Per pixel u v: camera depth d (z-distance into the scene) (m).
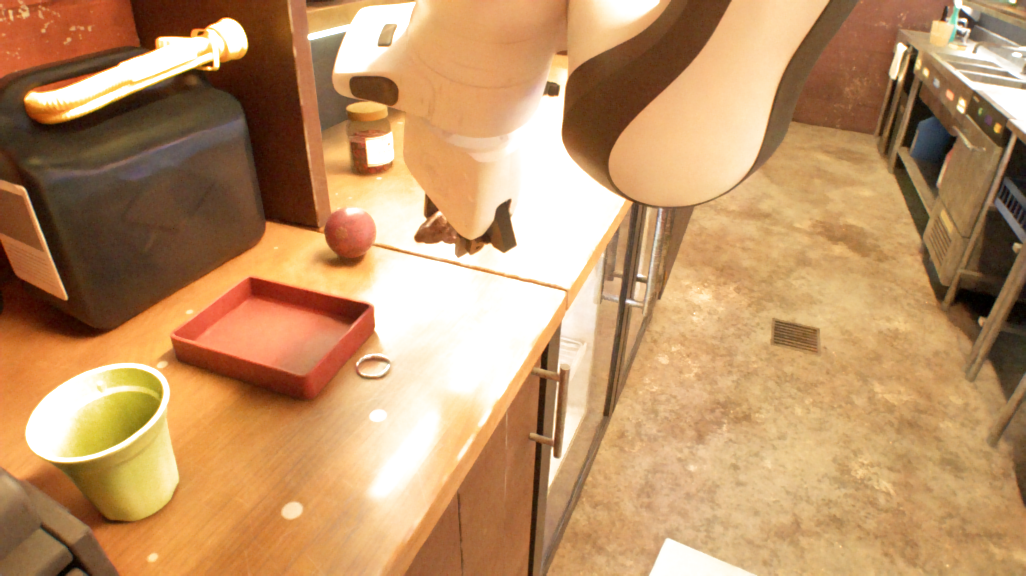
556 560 1.349
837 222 2.951
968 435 1.670
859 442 1.661
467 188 0.418
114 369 0.408
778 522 1.432
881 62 4.058
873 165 3.715
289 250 0.736
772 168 3.592
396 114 1.245
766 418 1.754
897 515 1.435
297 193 0.770
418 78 0.339
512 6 0.281
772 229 2.862
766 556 1.349
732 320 2.197
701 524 1.433
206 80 0.659
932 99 2.923
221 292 0.650
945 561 1.309
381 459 0.454
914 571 1.292
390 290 0.662
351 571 0.371
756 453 1.634
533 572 1.049
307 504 0.415
